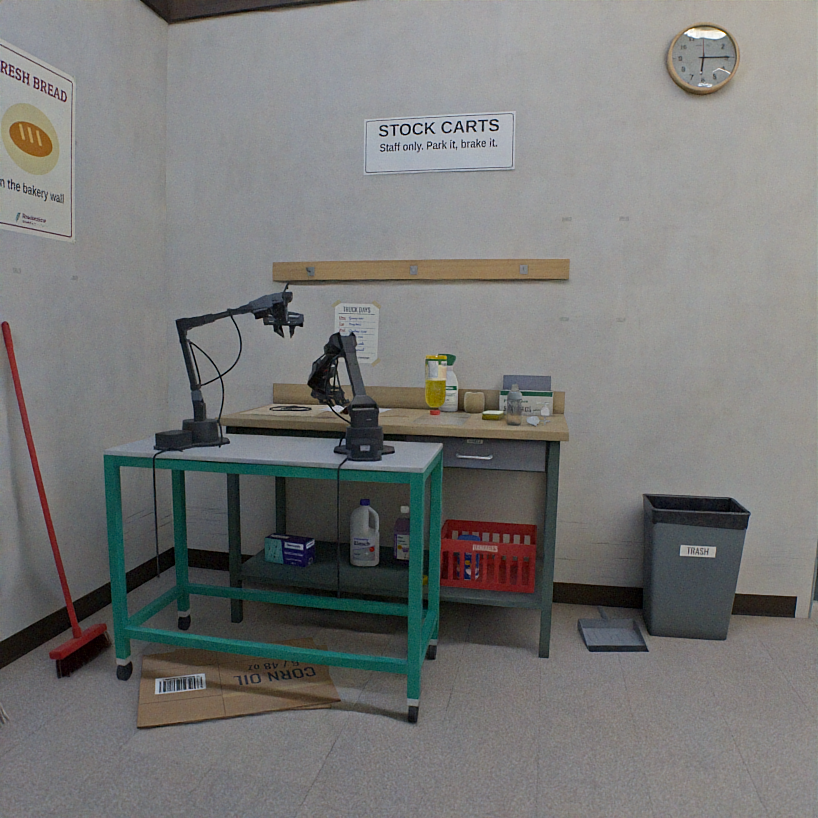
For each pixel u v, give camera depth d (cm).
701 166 272.3
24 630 240.1
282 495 322.1
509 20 283.1
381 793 170.8
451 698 220.5
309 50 304.1
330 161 307.4
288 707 210.4
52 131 245.6
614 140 279.0
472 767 182.5
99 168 275.5
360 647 258.1
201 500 340.6
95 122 270.6
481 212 294.7
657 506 284.8
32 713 200.6
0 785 164.2
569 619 285.7
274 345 322.8
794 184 264.6
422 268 300.9
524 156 288.0
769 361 274.3
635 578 296.1
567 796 169.1
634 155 277.9
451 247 299.3
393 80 297.0
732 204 271.1
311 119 307.3
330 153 307.0
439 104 293.7
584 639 262.7
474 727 202.9
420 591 199.4
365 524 286.8
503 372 299.9
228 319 326.8
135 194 302.4
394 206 303.0
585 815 161.3
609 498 295.1
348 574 277.8
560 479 299.1
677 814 160.0
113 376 293.0
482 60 287.5
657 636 267.3
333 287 313.3
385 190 303.1
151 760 181.1
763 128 265.0
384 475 197.9
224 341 328.5
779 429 276.0
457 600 254.9
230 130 316.7
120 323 296.5
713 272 275.7
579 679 232.9
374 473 198.5
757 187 268.1
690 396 283.0
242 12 309.3
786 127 262.9
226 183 319.9
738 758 182.5
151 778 173.0
